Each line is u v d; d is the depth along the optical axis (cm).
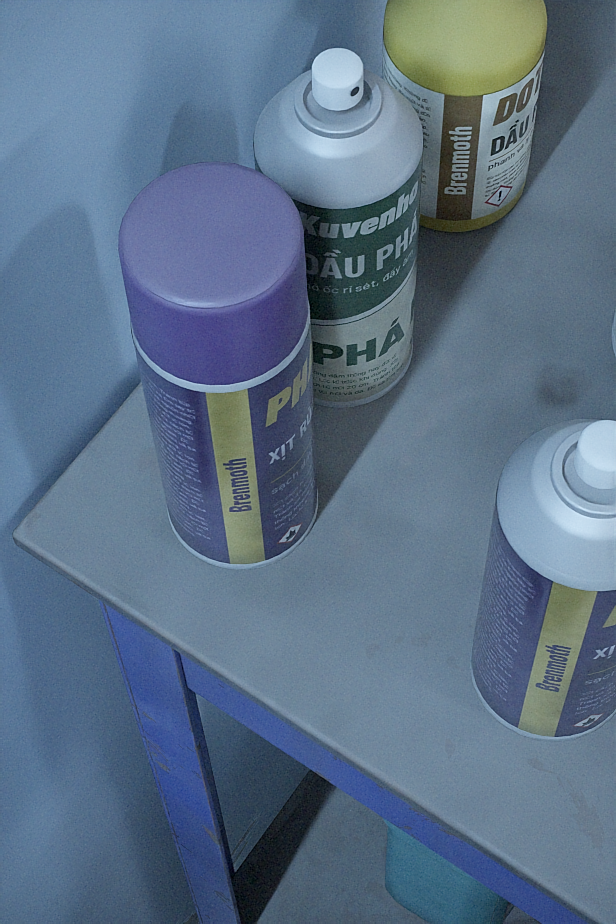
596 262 82.2
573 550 57.5
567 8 89.6
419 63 73.7
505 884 80.4
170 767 102.2
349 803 140.3
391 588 74.6
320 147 64.8
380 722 71.7
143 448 78.0
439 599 74.3
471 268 82.2
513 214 83.6
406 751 71.1
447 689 72.4
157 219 59.3
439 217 82.0
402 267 71.3
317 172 65.1
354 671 72.8
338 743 71.4
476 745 71.2
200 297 57.8
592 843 69.2
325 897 136.8
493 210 82.1
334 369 75.9
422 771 70.7
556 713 68.4
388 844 125.9
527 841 69.3
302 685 72.6
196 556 75.4
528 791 70.2
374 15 83.4
